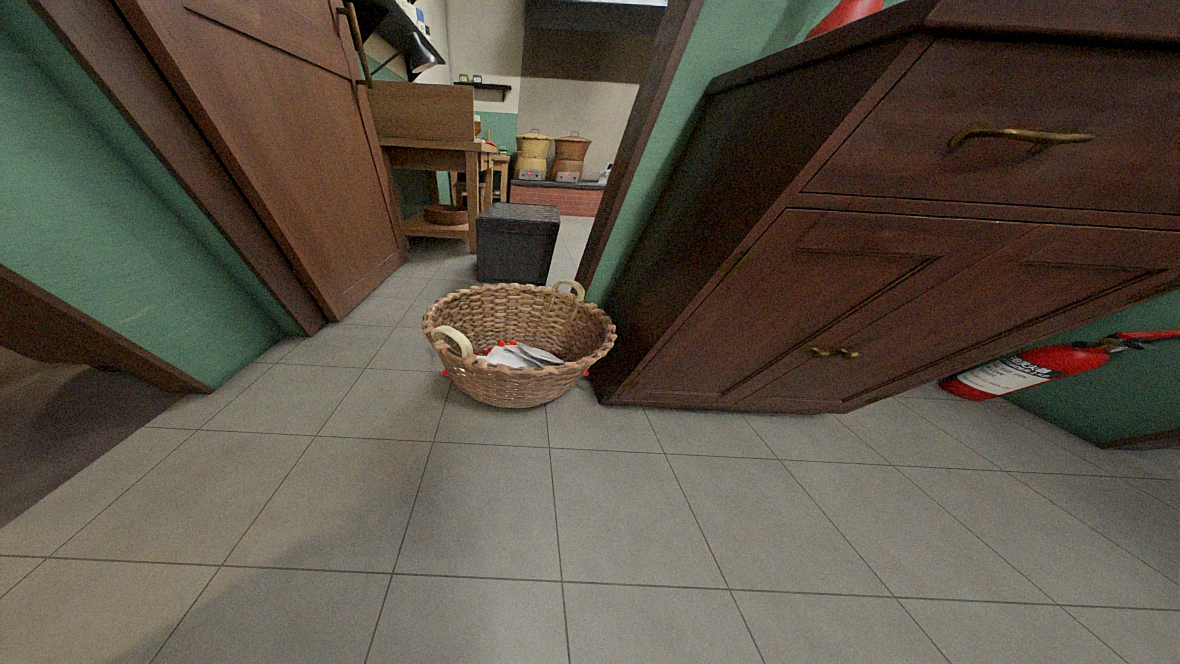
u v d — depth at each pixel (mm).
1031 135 238
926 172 286
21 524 497
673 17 411
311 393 790
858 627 440
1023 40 216
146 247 605
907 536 555
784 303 445
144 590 434
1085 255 353
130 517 514
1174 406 690
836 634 432
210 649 387
